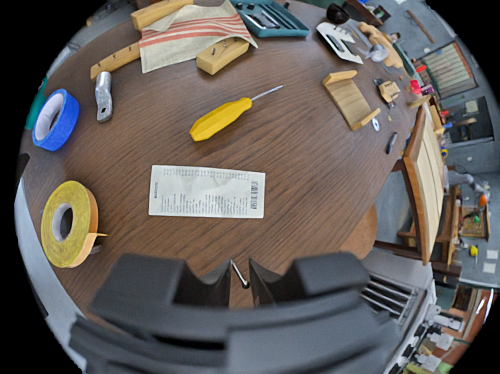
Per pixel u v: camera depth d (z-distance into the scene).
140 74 0.140
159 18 0.126
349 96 0.278
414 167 0.422
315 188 0.233
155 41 0.130
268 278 0.072
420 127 0.541
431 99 0.837
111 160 0.133
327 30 0.271
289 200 0.216
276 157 0.211
